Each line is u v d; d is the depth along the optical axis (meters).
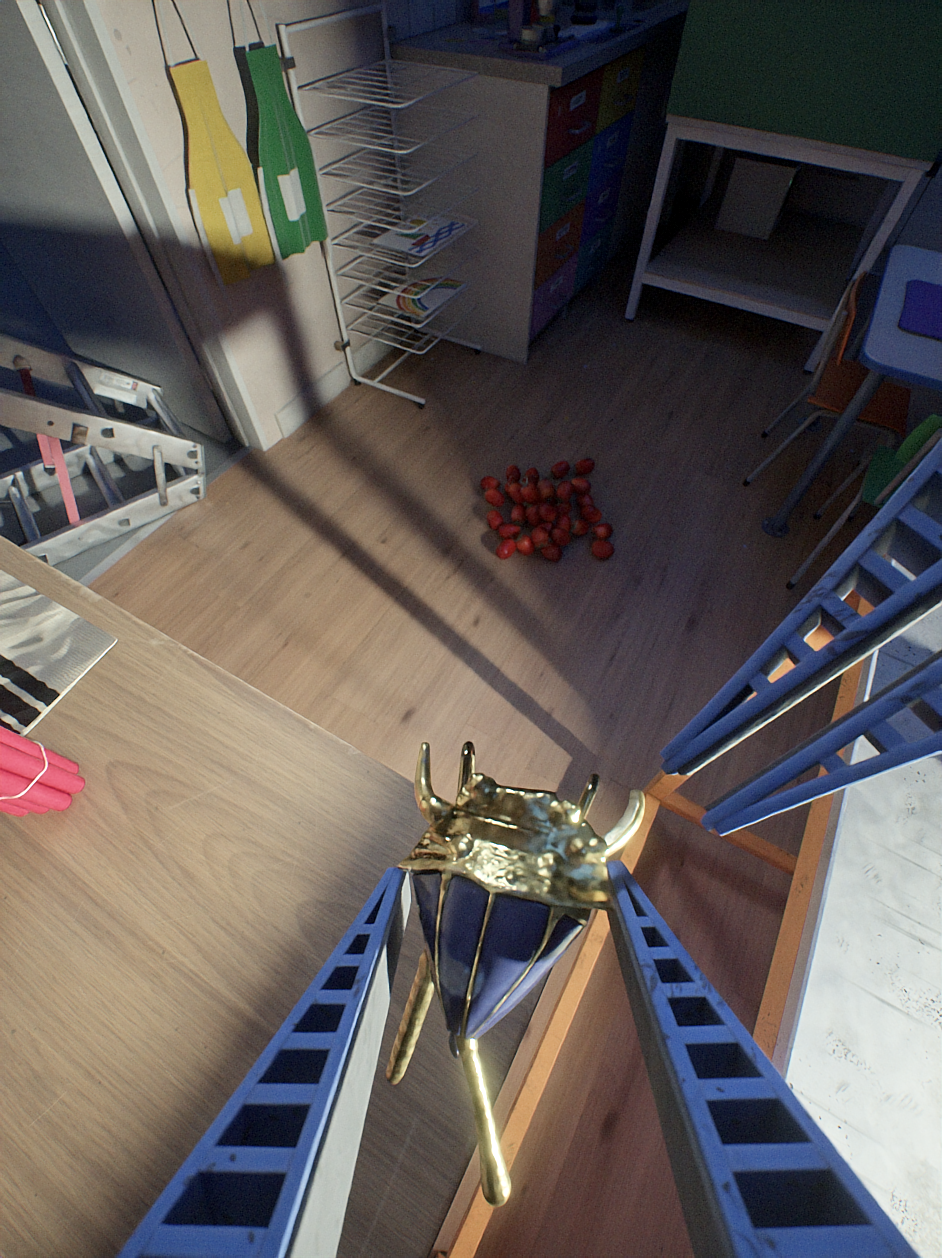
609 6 2.307
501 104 1.600
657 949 0.095
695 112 1.780
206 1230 0.057
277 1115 0.071
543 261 1.964
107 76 1.095
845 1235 0.053
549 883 0.105
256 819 0.358
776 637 0.088
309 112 1.509
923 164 1.605
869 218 2.559
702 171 3.179
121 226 1.356
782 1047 0.268
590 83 1.704
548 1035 0.899
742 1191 0.060
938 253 1.535
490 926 0.101
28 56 1.104
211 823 0.356
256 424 1.840
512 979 0.099
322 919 0.326
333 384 2.073
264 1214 0.064
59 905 0.328
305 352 1.895
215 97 1.244
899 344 1.251
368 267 1.853
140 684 0.413
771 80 1.634
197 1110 0.275
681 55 1.693
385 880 0.121
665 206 2.993
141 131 1.176
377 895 0.116
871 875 0.306
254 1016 0.298
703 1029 0.078
